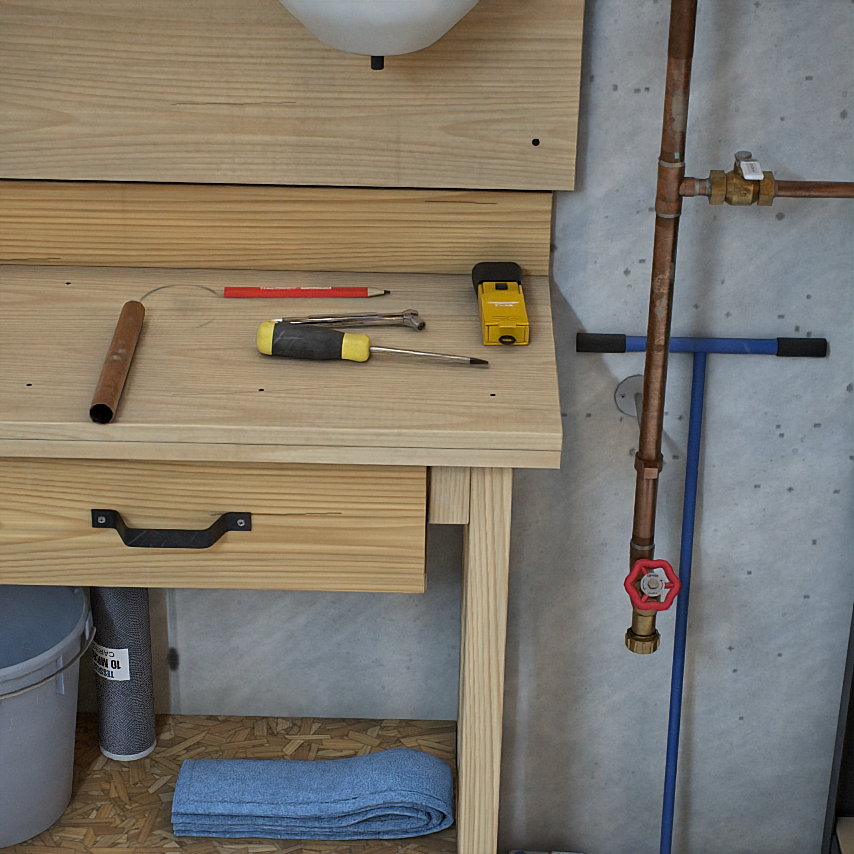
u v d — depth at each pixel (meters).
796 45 2.062
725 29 2.055
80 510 1.945
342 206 2.125
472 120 2.061
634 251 2.165
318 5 1.813
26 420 1.869
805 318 2.198
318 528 1.951
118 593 2.258
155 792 2.313
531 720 2.440
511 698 2.426
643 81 2.080
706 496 2.299
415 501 1.937
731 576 2.346
